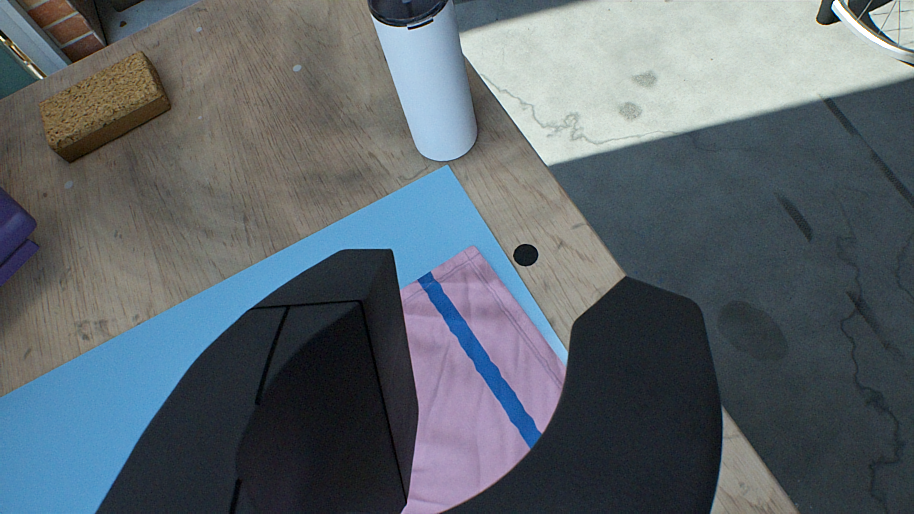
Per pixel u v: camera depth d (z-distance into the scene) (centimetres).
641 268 140.6
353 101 57.8
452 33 42.8
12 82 185.1
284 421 11.2
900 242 134.0
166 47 65.1
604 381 10.3
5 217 48.3
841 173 143.3
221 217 54.3
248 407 10.1
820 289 132.3
